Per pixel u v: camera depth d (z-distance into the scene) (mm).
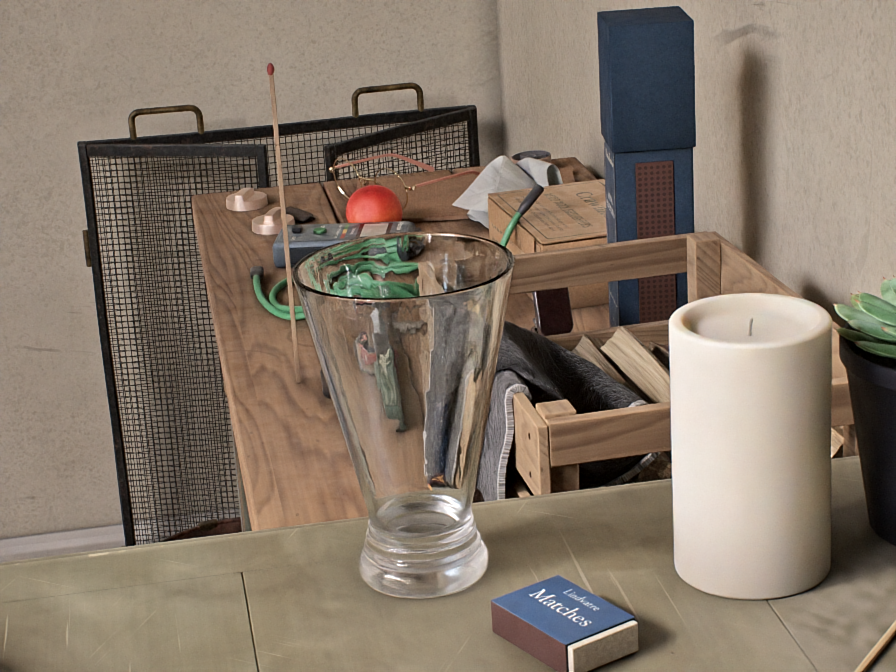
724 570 842
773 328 843
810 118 1514
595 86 2210
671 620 832
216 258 1965
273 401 1585
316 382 1620
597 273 1482
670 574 872
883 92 1361
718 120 1755
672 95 1545
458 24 2752
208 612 863
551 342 1319
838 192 1471
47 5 2649
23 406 2822
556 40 2386
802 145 1540
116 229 2763
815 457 831
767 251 1657
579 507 943
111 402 2745
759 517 830
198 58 2706
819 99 1490
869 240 1419
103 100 2702
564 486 1181
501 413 1222
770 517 830
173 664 821
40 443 2844
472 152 2715
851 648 801
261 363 1670
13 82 2674
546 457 1161
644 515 930
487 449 1256
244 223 2078
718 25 1724
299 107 2751
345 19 2723
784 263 1616
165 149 2596
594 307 1757
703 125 1803
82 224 2752
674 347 831
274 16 2705
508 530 923
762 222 1661
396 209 1989
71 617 867
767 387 810
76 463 2863
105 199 2746
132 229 2767
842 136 1450
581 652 788
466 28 2755
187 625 853
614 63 1534
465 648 819
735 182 1725
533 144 2597
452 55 2764
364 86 2757
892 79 1343
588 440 1164
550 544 907
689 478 841
